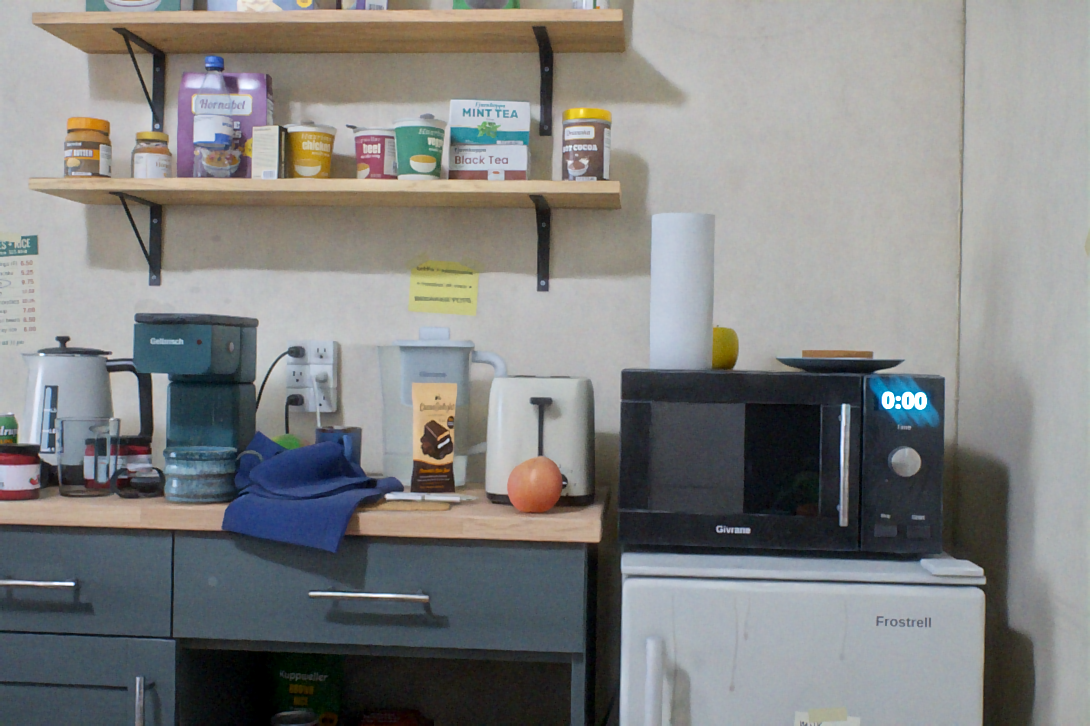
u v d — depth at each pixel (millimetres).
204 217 2287
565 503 1848
